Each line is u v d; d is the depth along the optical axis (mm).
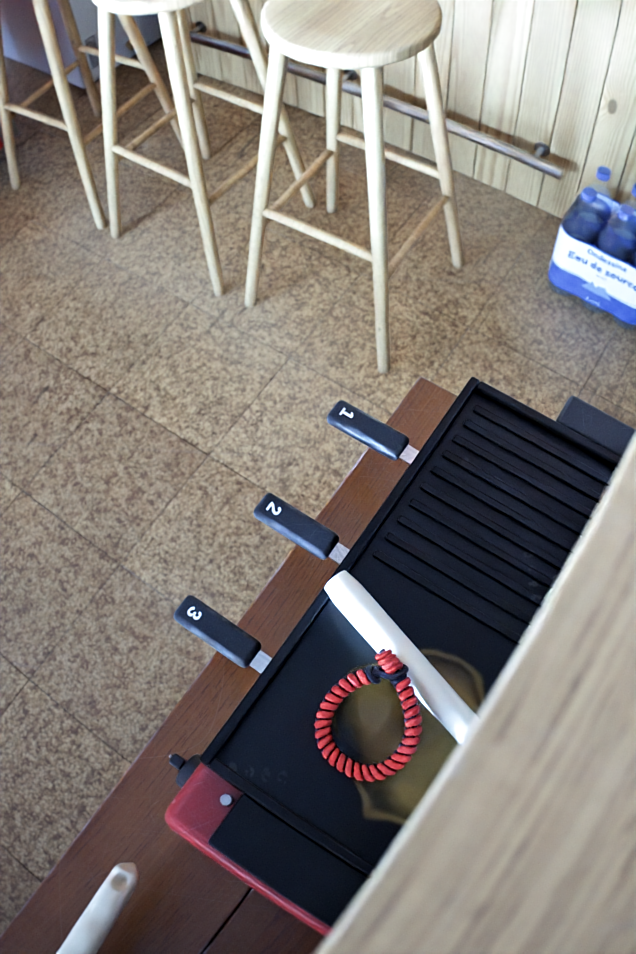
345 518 717
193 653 1522
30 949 542
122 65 2452
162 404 1794
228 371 1828
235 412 1775
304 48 1210
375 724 515
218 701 643
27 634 1549
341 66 1216
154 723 1458
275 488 1683
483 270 1943
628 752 145
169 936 551
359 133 2208
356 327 1872
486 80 1803
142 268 1992
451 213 1771
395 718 516
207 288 1949
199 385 1813
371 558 572
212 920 557
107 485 1703
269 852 478
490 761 146
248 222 2051
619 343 1825
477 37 1712
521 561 565
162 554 1622
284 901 469
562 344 1828
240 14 1523
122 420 1779
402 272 1947
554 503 585
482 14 1649
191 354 1856
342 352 1840
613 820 138
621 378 1779
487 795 143
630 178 1774
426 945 129
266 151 1506
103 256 2021
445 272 1943
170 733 631
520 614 544
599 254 1708
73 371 1850
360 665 535
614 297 1783
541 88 1726
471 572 563
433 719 515
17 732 1452
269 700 526
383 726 514
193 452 1732
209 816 496
